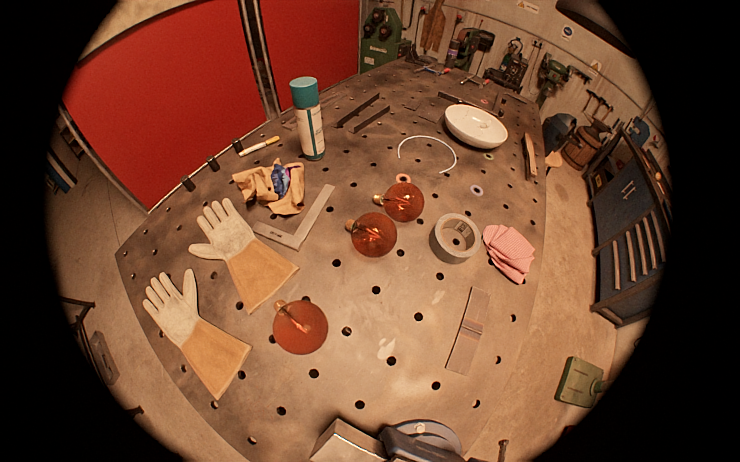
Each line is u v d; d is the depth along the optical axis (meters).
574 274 1.185
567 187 1.774
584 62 1.410
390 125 0.732
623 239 0.910
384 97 0.870
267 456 0.186
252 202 0.515
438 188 0.559
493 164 0.633
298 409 0.257
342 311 0.371
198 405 0.225
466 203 0.531
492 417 0.687
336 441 0.157
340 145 0.655
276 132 0.697
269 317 0.356
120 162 0.808
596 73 1.373
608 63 1.147
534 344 0.926
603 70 1.266
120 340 0.761
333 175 0.576
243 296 0.364
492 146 0.627
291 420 0.242
